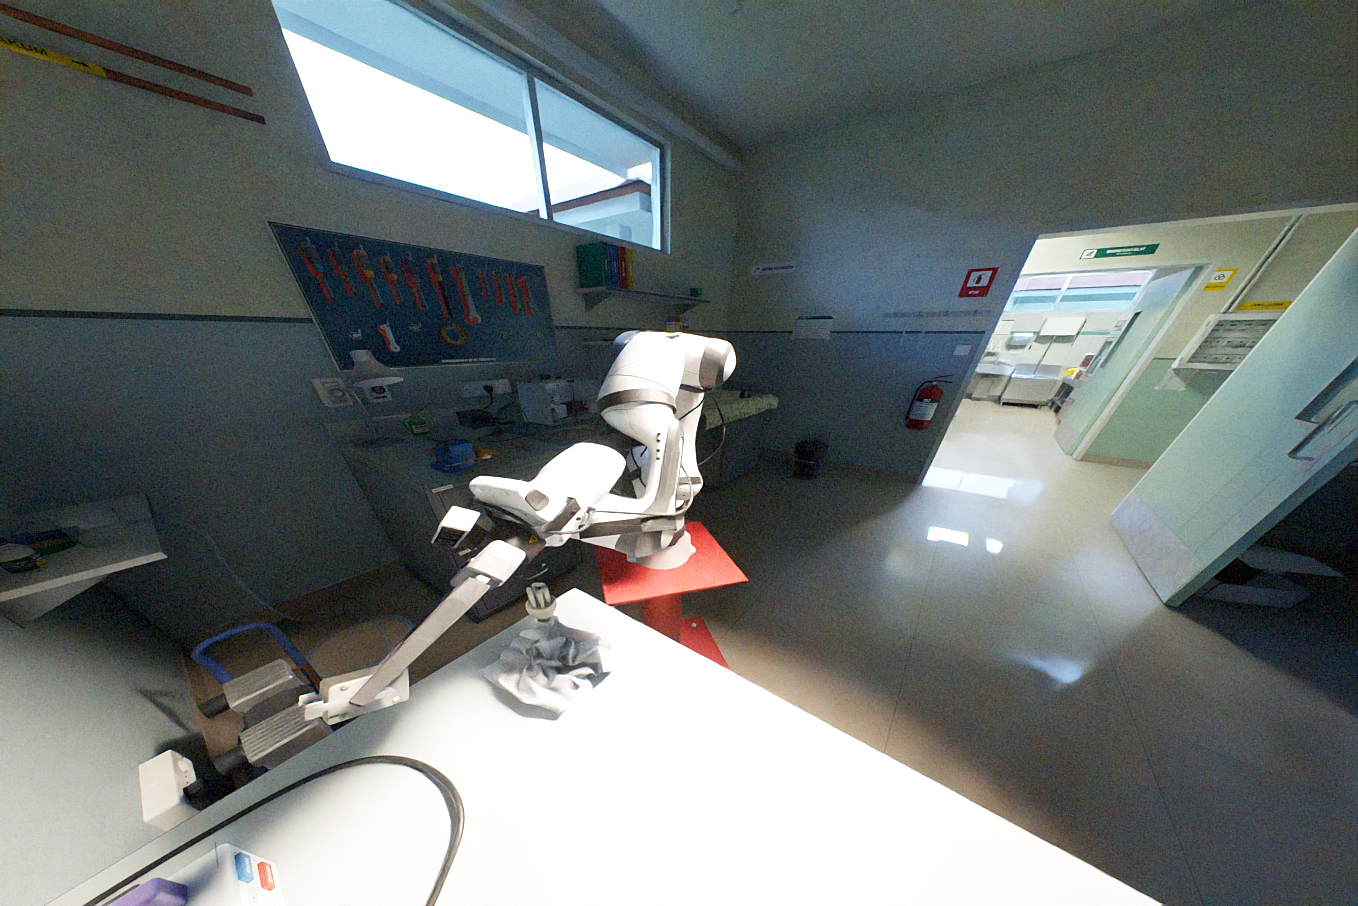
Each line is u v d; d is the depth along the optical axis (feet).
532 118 5.394
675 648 1.863
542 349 6.589
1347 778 3.352
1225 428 5.915
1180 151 5.670
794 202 8.698
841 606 5.436
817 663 4.483
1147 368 10.411
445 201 4.831
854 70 6.157
